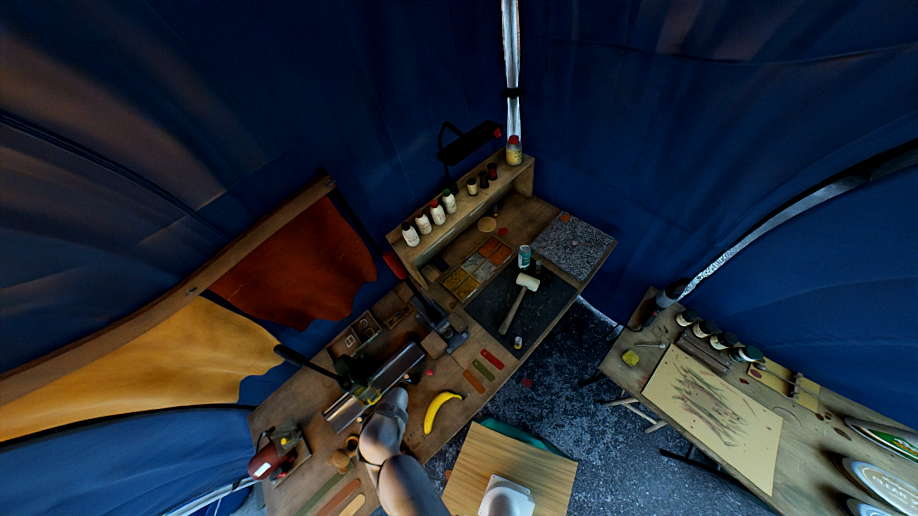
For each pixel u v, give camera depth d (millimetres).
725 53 501
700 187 744
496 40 863
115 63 362
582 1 643
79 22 340
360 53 602
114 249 442
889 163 1766
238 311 722
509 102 1098
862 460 674
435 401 810
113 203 418
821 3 423
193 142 452
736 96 531
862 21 420
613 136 873
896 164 1751
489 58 891
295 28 470
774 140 538
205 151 475
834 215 542
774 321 782
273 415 864
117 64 364
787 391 752
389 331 1020
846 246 566
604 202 1129
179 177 459
